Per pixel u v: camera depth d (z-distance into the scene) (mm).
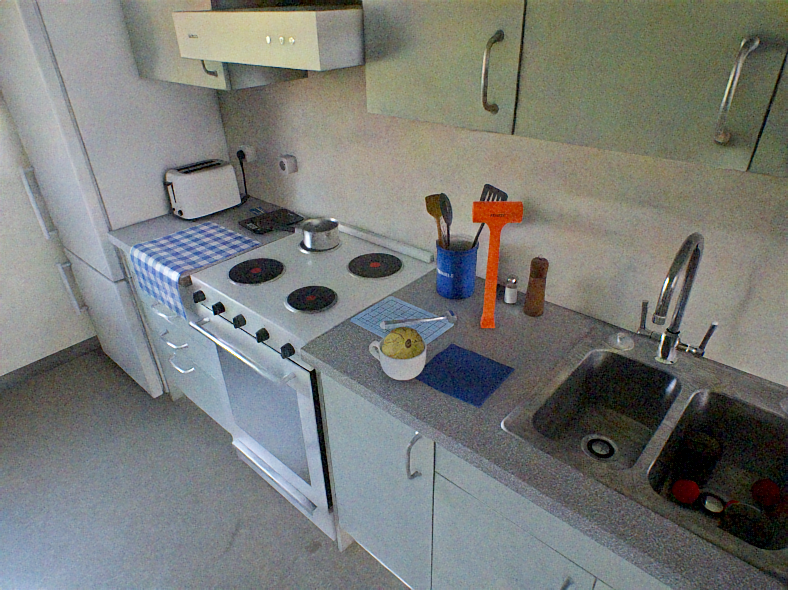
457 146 1500
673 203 1167
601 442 1250
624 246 1284
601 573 970
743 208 1079
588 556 975
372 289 1587
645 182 1190
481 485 1112
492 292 1338
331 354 1309
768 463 1126
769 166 750
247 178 2339
